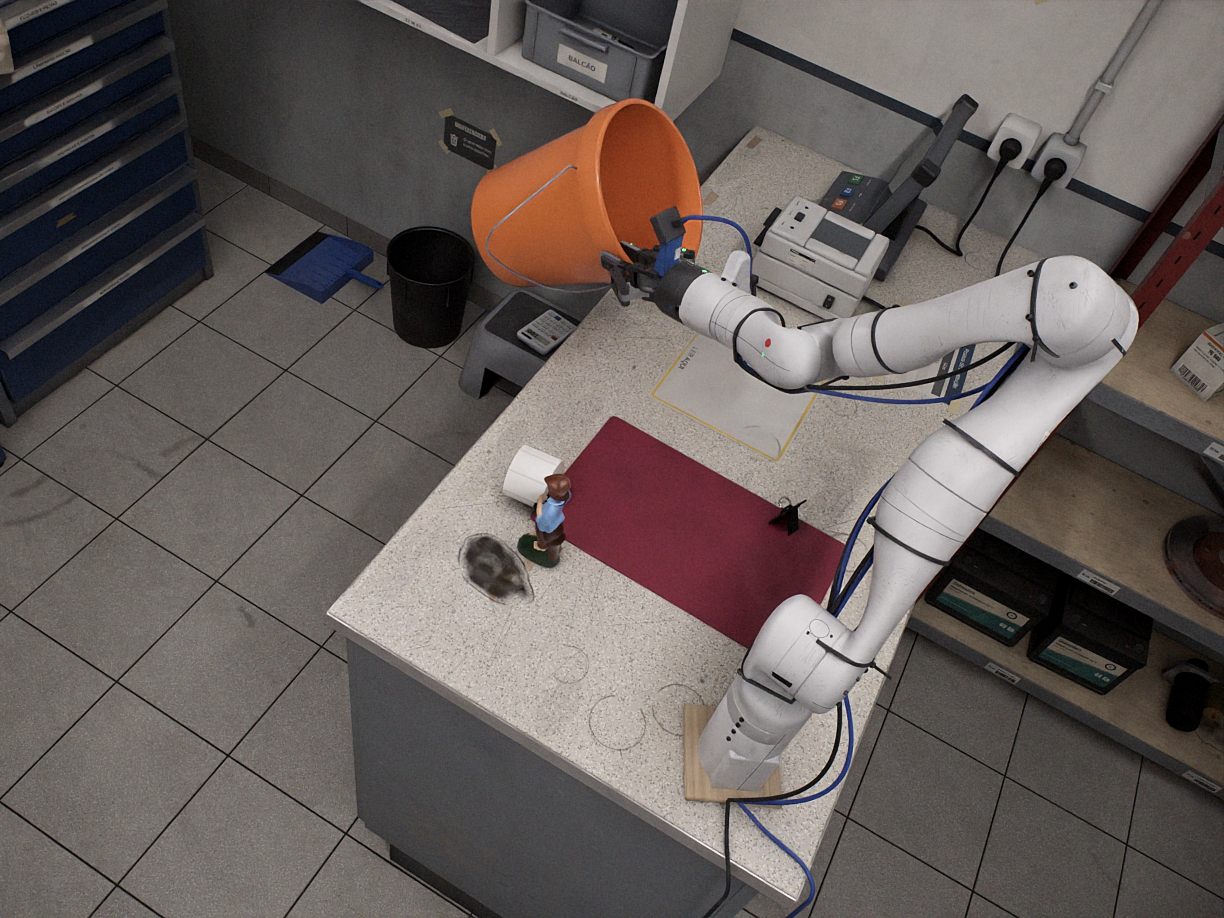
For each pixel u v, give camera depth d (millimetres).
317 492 2542
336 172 2976
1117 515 2209
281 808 2056
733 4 2006
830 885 2149
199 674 2200
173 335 2779
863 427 1682
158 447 2544
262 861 1988
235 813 2034
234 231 3073
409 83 2617
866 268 1731
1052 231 2043
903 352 1042
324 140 2912
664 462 1559
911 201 1924
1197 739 2392
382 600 1332
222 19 2795
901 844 2232
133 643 2217
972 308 969
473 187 2746
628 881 1458
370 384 2790
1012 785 2368
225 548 2401
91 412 2575
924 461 969
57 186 2241
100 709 2116
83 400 2594
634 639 1361
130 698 2142
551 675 1307
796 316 1828
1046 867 2256
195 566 2358
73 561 2313
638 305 1774
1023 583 2372
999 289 951
